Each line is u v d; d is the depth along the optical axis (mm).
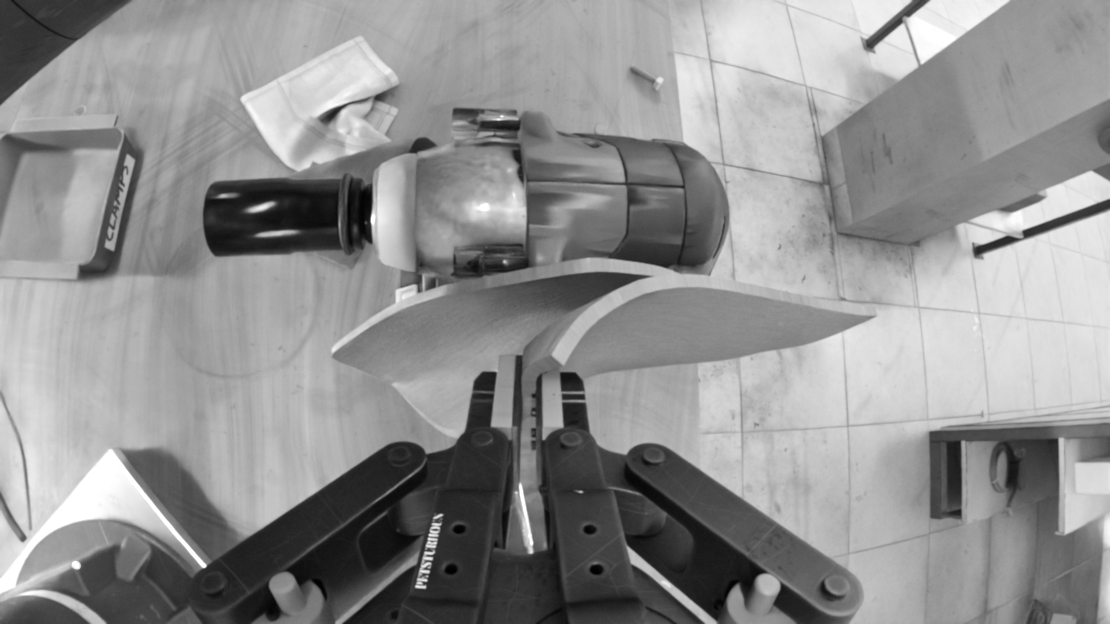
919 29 1660
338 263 415
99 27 389
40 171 354
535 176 186
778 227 1575
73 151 363
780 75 1704
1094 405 1969
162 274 379
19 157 345
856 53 1850
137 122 389
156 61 401
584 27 515
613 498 100
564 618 80
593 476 112
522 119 193
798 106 1697
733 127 1602
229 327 387
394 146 419
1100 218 2290
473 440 119
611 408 453
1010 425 1291
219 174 403
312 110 429
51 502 322
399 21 467
